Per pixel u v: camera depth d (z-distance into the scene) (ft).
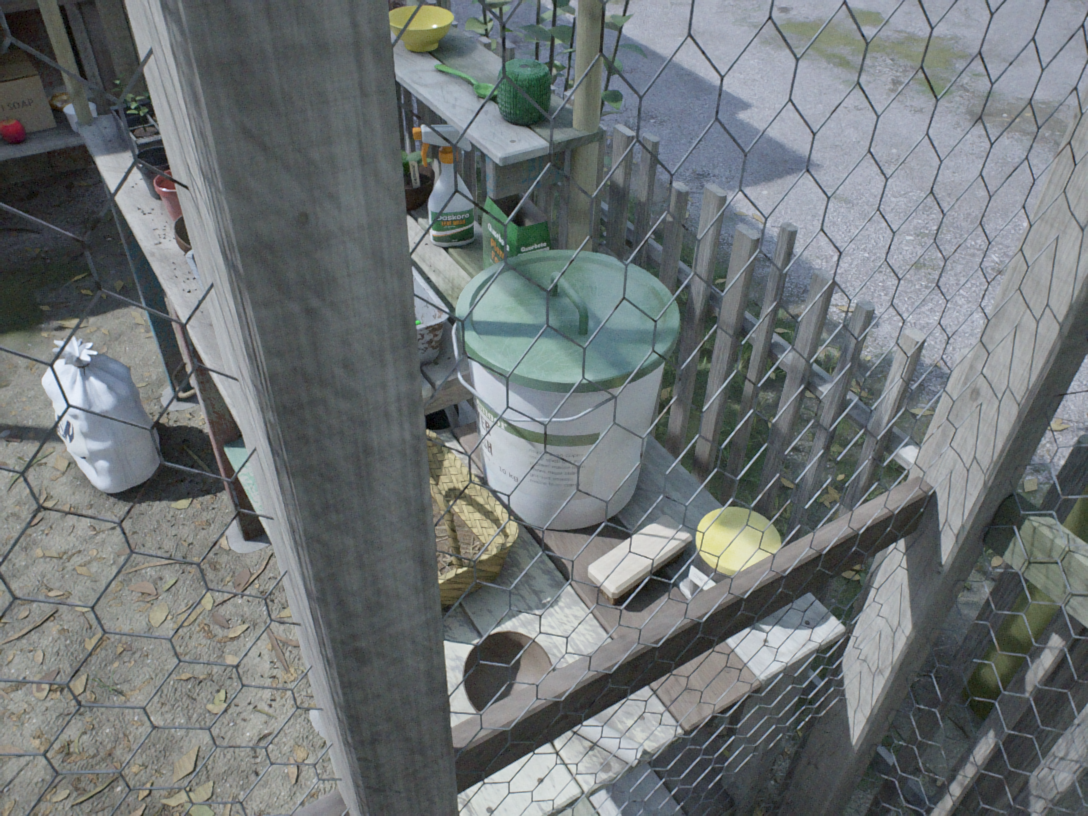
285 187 1.070
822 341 9.773
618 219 5.276
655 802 5.087
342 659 1.673
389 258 1.209
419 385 1.390
